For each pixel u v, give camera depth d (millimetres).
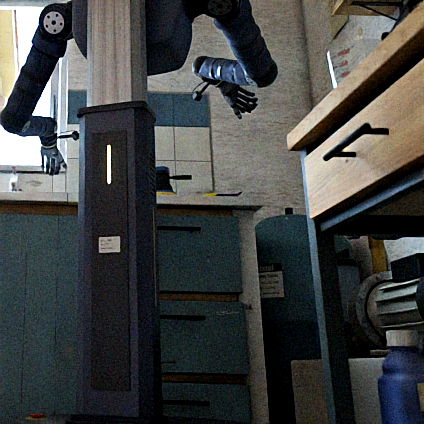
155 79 2871
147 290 1333
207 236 2046
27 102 1950
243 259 2044
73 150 2755
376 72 977
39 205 2097
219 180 2723
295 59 2906
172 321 1962
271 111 2824
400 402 1022
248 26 1765
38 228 2052
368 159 1013
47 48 1867
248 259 2044
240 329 1955
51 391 1896
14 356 1927
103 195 1414
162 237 2044
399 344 1071
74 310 1971
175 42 1646
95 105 1509
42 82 1924
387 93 959
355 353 2120
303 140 1270
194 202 2057
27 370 1915
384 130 952
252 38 1794
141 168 1414
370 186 1015
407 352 1063
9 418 1872
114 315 1323
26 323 1958
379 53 961
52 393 1895
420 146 868
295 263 2190
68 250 2030
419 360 1047
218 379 1929
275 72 1908
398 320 1546
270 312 2186
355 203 1094
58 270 2010
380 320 1626
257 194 2704
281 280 2192
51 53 1875
